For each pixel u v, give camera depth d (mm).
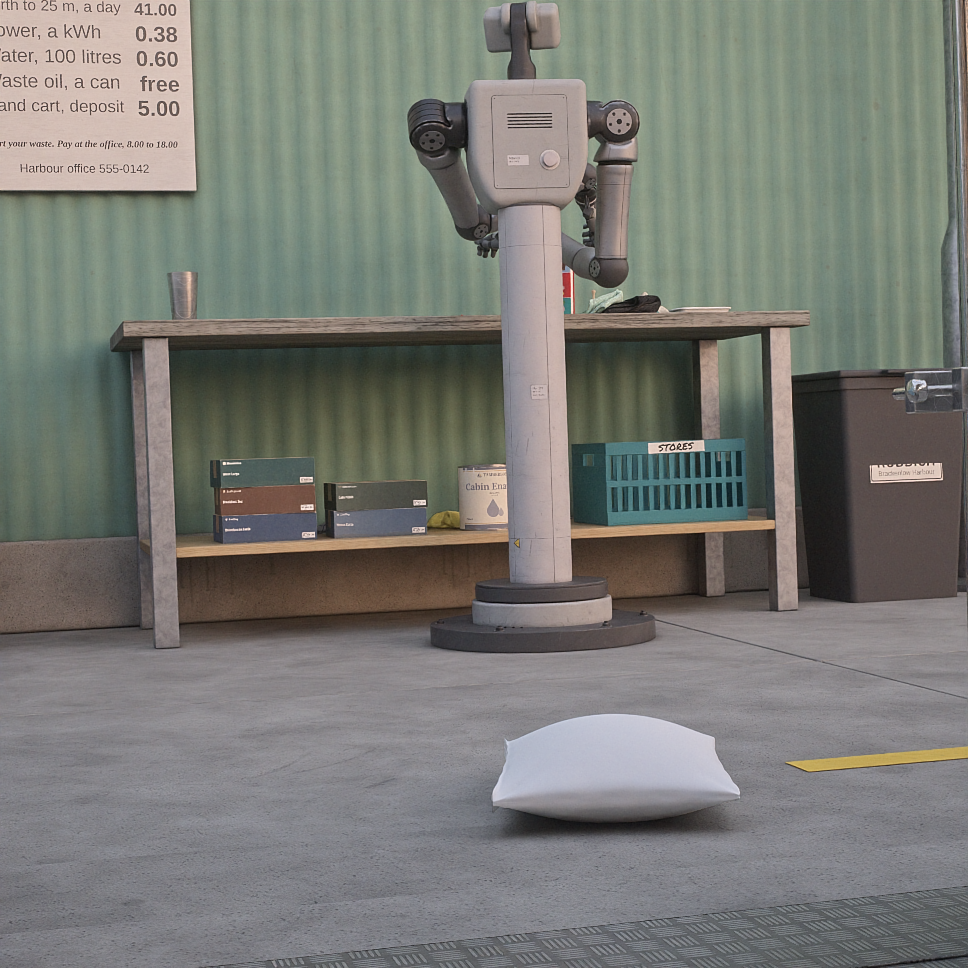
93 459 4887
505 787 2154
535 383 4179
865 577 4903
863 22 5448
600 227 4321
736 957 1603
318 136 5042
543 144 4177
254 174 4982
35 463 4850
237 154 4984
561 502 4207
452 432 5144
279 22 4997
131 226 4914
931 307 5531
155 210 4927
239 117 4983
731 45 5340
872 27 5465
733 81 5345
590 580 4229
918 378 1702
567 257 4460
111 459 4910
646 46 5283
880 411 4883
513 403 4202
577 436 5239
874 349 5471
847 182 5439
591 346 5242
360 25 5057
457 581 5135
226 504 4452
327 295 5052
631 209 5274
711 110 5329
